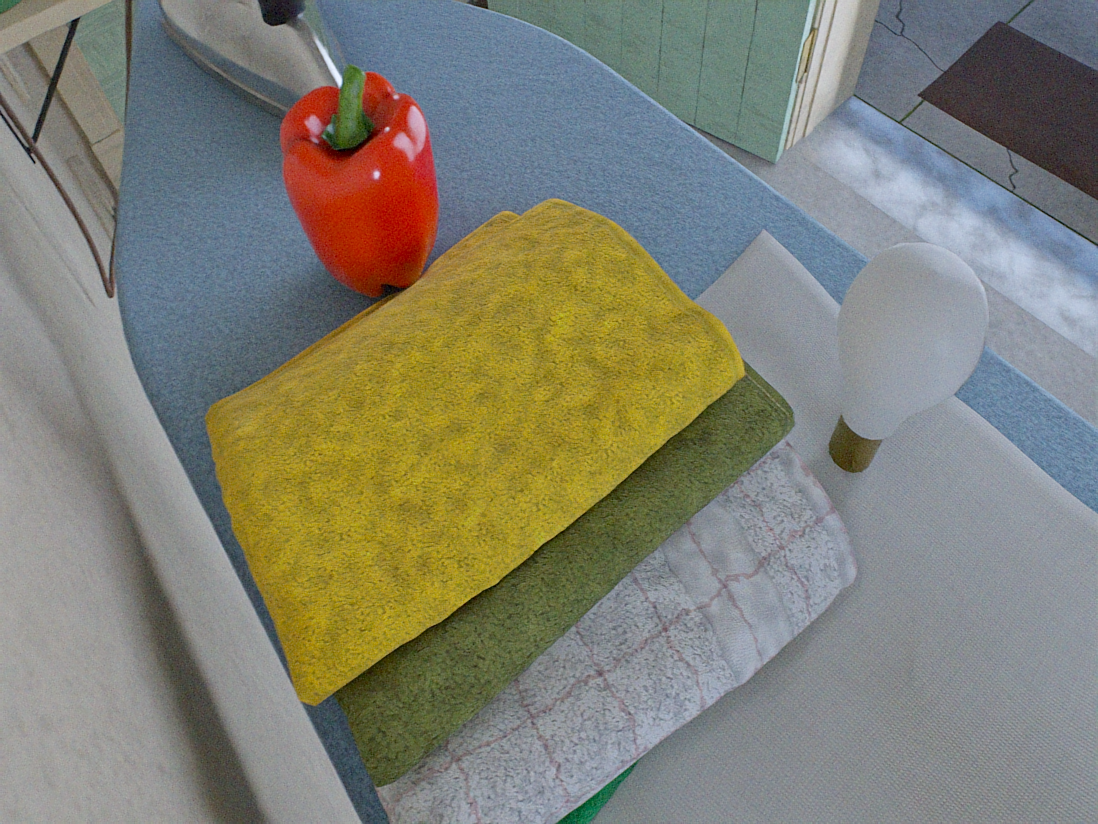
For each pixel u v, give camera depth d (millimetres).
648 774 276
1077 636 294
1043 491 327
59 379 383
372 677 243
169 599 341
